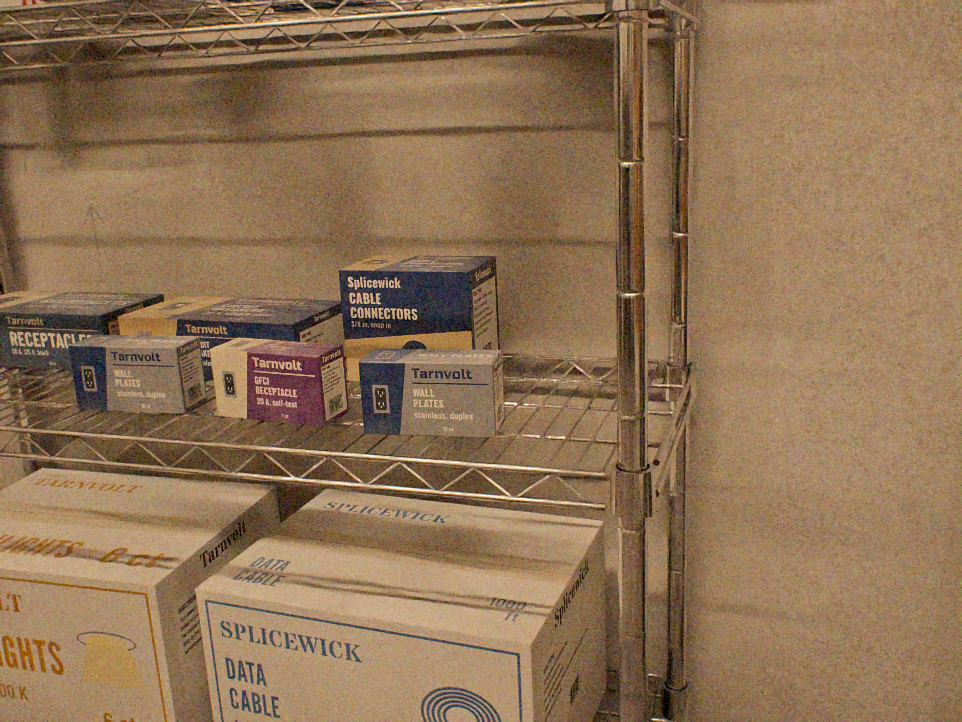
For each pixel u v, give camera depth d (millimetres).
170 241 1301
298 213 1231
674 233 1051
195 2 874
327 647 988
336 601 992
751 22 1008
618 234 750
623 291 758
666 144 1068
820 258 1050
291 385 941
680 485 1127
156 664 1075
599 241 1120
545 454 1216
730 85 1031
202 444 915
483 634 919
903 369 1055
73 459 971
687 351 1086
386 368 891
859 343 1061
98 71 1264
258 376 954
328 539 1133
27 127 1322
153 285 1329
